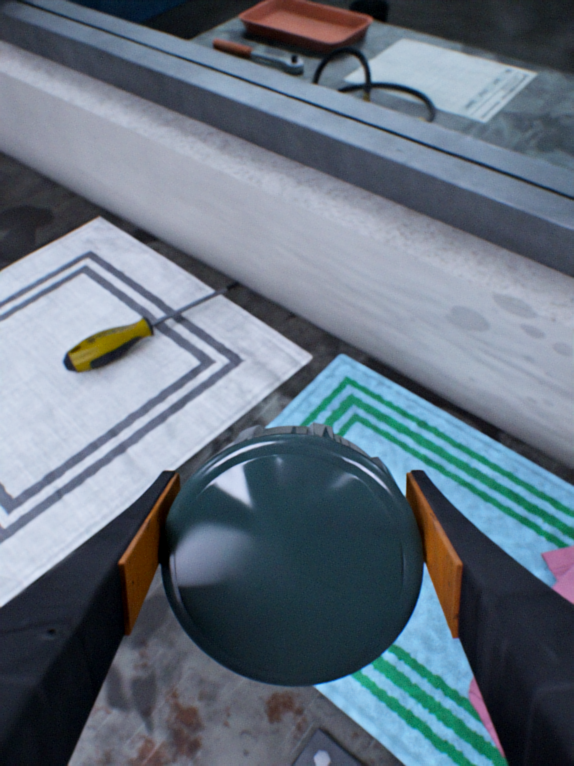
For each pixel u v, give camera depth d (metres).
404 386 0.635
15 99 0.836
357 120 0.603
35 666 0.079
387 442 0.587
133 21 3.521
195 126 0.697
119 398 0.637
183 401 0.632
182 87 0.684
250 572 0.133
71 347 0.687
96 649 0.097
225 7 3.679
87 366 0.641
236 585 0.134
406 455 0.577
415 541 0.131
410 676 0.454
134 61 0.711
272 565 0.133
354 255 0.585
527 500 0.543
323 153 0.608
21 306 0.733
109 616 0.104
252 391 0.637
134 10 3.490
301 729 0.439
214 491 0.132
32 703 0.074
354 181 0.604
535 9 3.492
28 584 0.514
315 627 0.134
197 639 0.136
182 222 0.753
